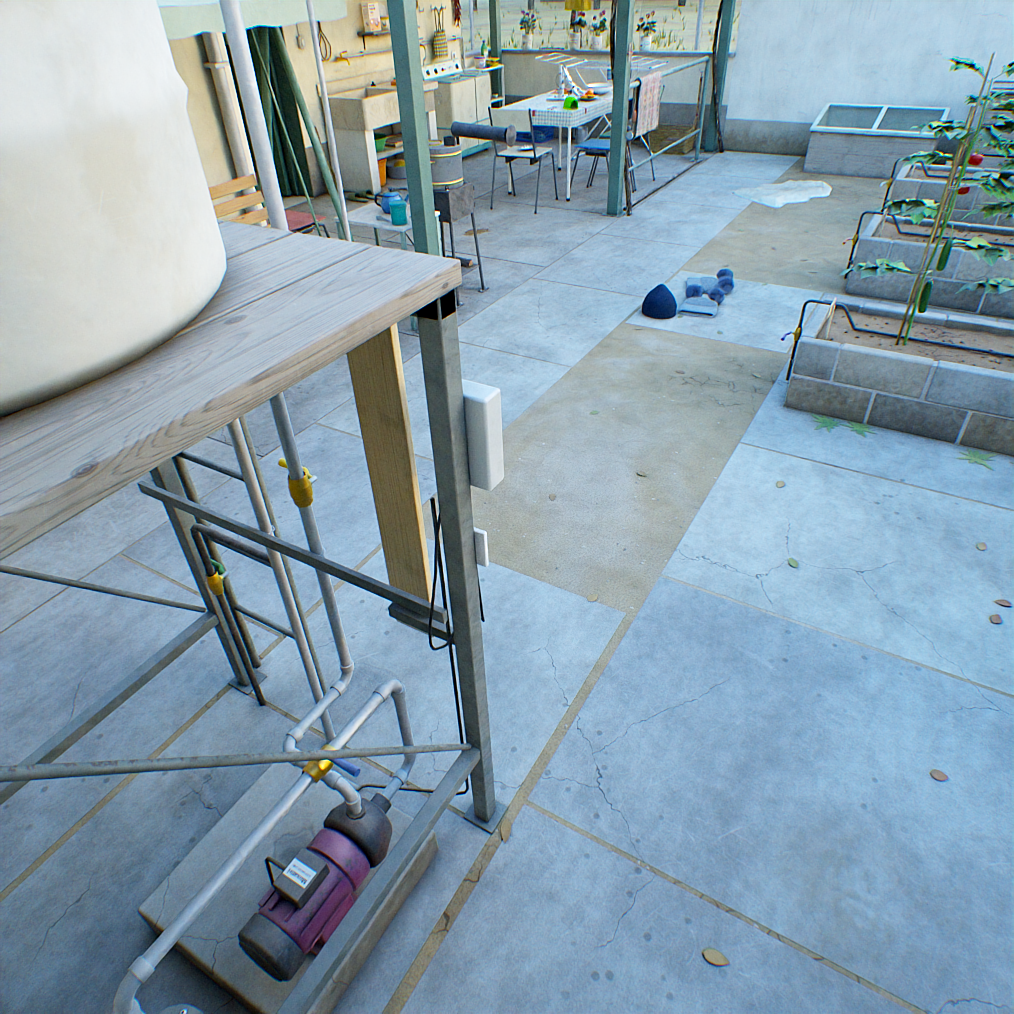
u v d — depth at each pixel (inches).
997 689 83.77
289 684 88.19
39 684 89.66
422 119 143.71
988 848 69.15
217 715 84.89
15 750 82.07
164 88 29.37
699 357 155.35
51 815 75.50
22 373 25.81
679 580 100.32
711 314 172.48
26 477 23.32
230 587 82.11
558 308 179.98
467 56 330.70
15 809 76.20
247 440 62.37
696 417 135.35
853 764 76.77
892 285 173.87
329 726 78.53
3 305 24.54
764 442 127.52
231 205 148.20
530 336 167.21
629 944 63.60
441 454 45.52
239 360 29.78
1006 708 81.64
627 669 88.12
